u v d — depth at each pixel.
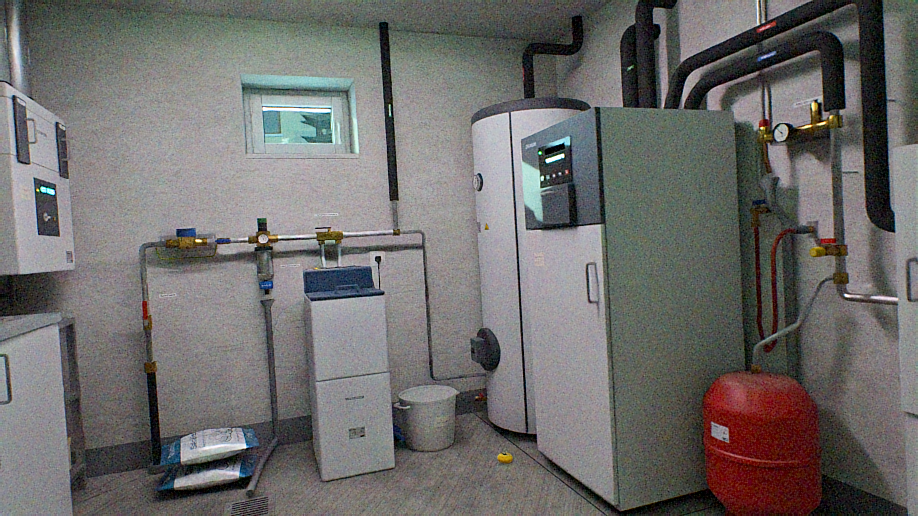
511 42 3.407
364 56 3.103
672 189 2.053
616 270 1.973
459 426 3.102
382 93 3.139
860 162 1.769
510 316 2.796
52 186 2.347
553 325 2.321
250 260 2.909
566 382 2.248
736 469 1.812
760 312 2.074
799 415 1.747
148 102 2.745
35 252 2.135
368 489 2.363
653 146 2.023
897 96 1.655
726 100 2.257
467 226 3.317
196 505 2.305
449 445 2.799
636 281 2.002
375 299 2.528
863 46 1.623
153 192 2.755
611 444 1.974
